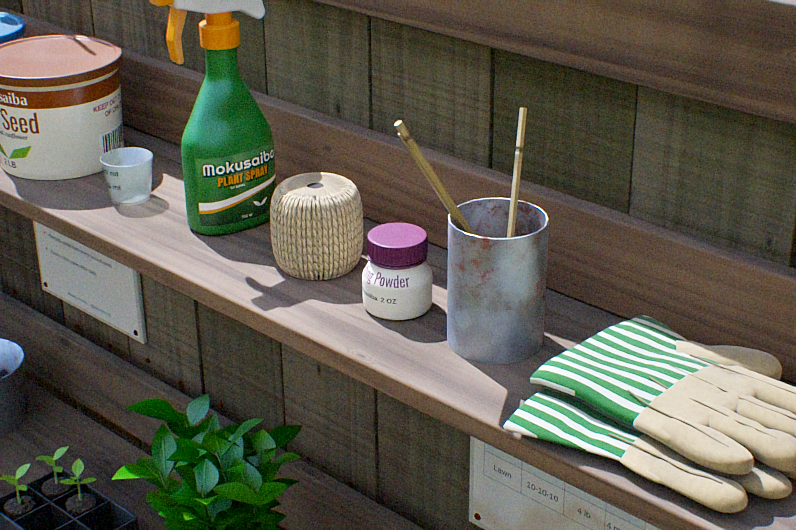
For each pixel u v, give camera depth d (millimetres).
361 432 1384
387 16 1089
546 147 1087
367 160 1178
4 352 1670
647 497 835
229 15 1117
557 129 1073
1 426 1613
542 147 1090
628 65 943
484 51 1099
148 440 1593
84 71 1253
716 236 1003
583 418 887
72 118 1268
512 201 986
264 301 1069
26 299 1801
